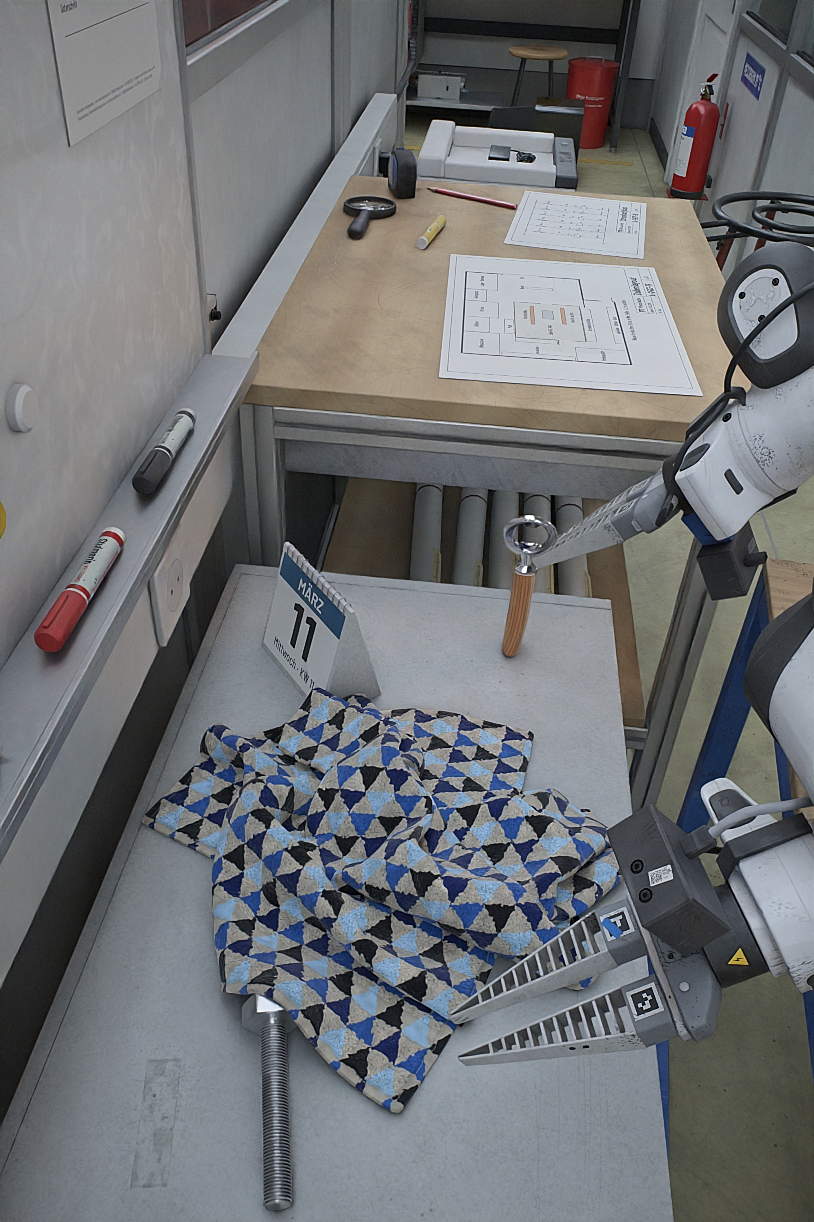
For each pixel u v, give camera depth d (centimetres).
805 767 51.8
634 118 654.6
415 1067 68.1
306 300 126.2
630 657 141.6
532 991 62.2
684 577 120.1
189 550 98.8
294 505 199.1
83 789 76.0
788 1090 149.5
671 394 109.2
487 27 621.6
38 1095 65.8
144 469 79.1
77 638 66.2
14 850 64.6
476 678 100.6
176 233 89.7
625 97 647.5
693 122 420.3
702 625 120.7
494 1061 60.4
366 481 176.9
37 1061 67.6
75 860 96.8
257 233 145.8
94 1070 67.3
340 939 72.5
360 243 144.7
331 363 111.6
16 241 59.8
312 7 160.8
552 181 213.8
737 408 77.3
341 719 90.6
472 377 110.1
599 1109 66.8
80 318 70.4
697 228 157.9
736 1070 151.5
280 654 99.8
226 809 85.2
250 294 135.0
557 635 106.6
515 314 125.6
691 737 208.1
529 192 169.5
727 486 75.8
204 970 73.6
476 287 132.5
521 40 633.2
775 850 56.9
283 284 138.5
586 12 620.0
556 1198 62.3
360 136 208.3
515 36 623.1
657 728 132.3
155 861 81.1
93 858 101.9
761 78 375.6
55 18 61.7
